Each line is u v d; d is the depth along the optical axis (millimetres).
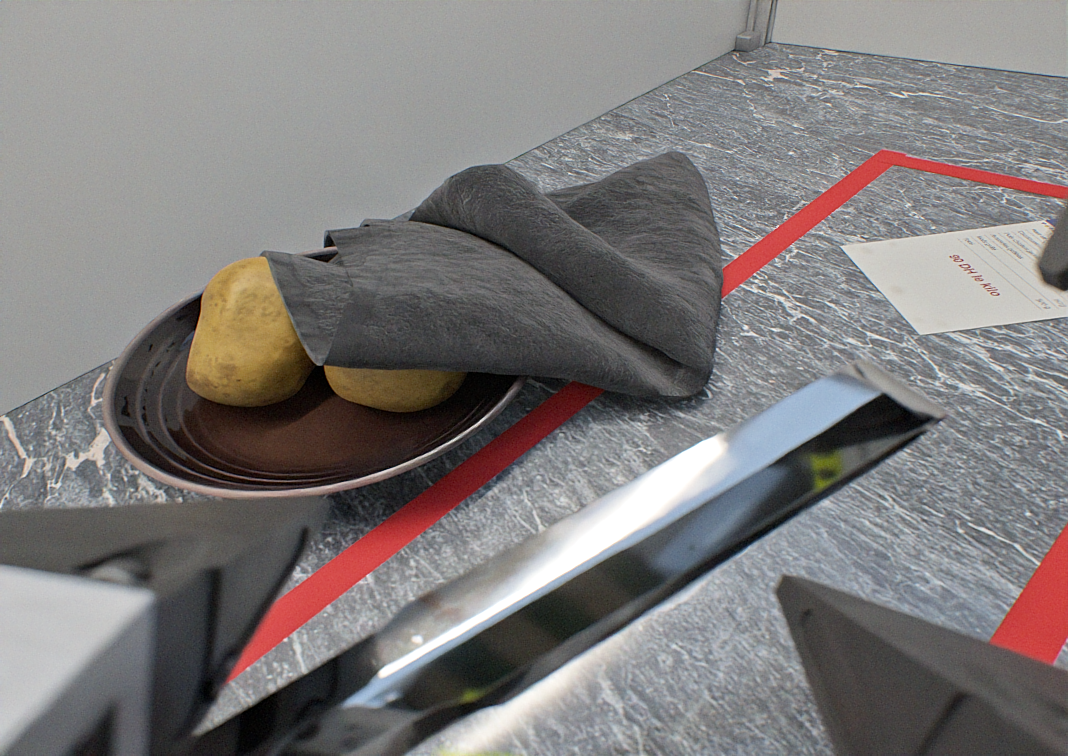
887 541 295
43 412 415
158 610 64
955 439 332
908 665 87
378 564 313
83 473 374
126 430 336
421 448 323
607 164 578
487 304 320
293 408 384
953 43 645
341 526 331
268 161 445
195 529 90
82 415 409
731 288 436
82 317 417
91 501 358
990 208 473
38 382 420
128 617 58
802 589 118
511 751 249
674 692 258
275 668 281
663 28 644
